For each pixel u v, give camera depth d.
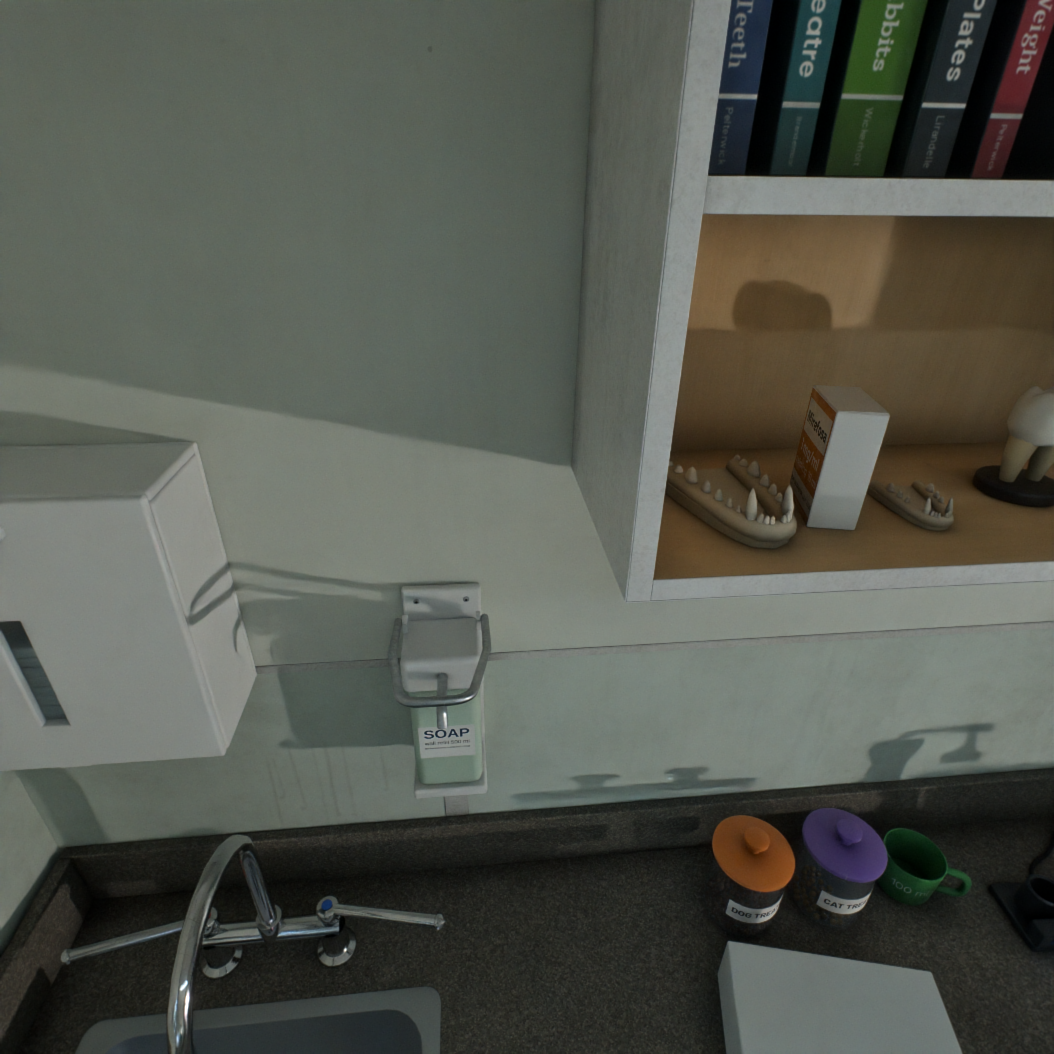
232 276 0.543
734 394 0.634
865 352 0.626
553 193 0.536
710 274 0.575
